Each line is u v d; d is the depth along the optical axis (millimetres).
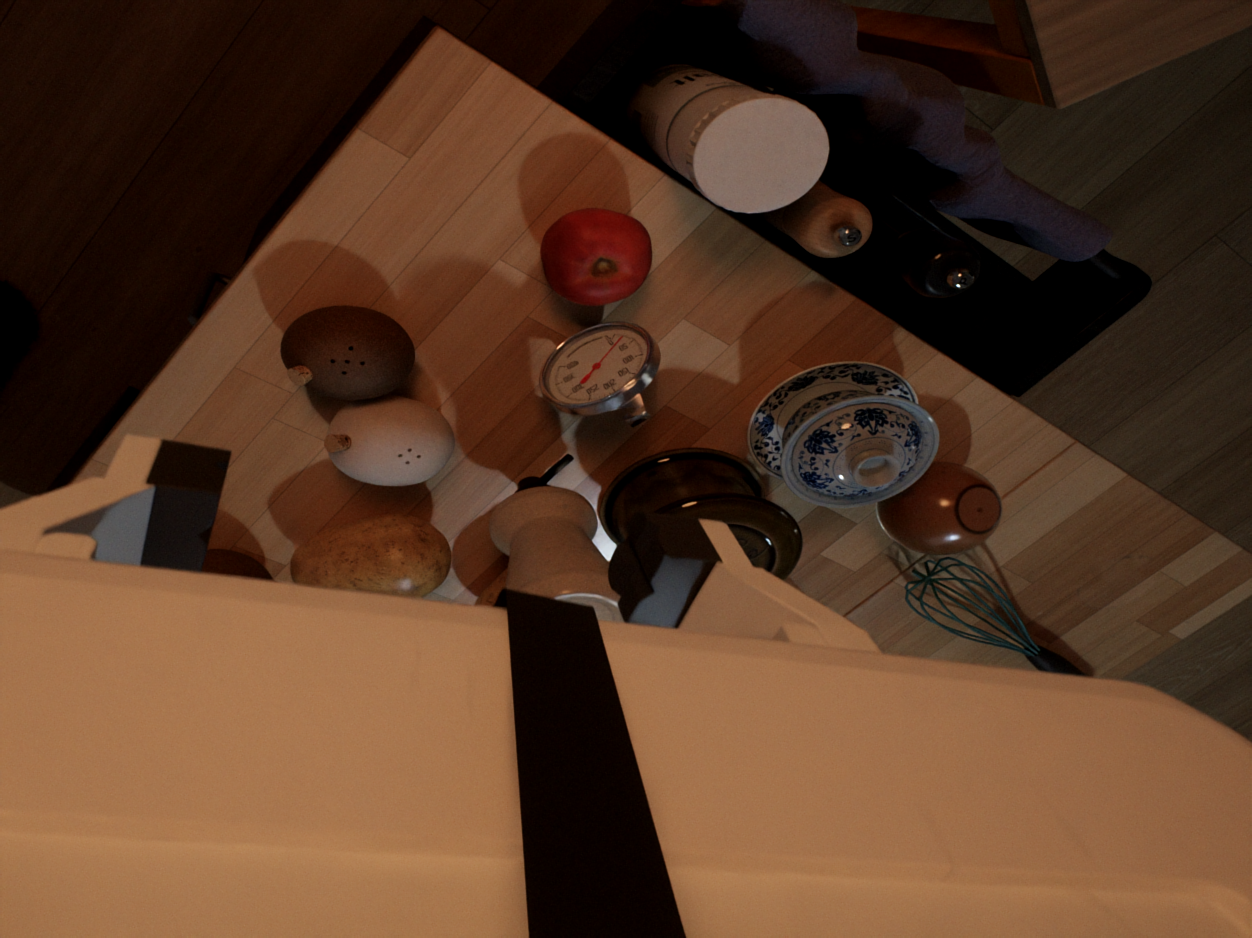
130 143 1384
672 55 644
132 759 84
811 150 513
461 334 642
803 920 89
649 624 166
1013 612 796
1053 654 863
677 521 169
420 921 79
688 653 118
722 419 705
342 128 1227
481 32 1357
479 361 655
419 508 718
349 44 1345
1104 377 1826
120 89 1342
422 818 86
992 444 748
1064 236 678
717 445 718
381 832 84
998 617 845
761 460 706
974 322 789
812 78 605
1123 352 1799
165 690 92
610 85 650
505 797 91
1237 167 1614
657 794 96
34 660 91
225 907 76
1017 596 847
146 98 1353
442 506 719
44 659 91
